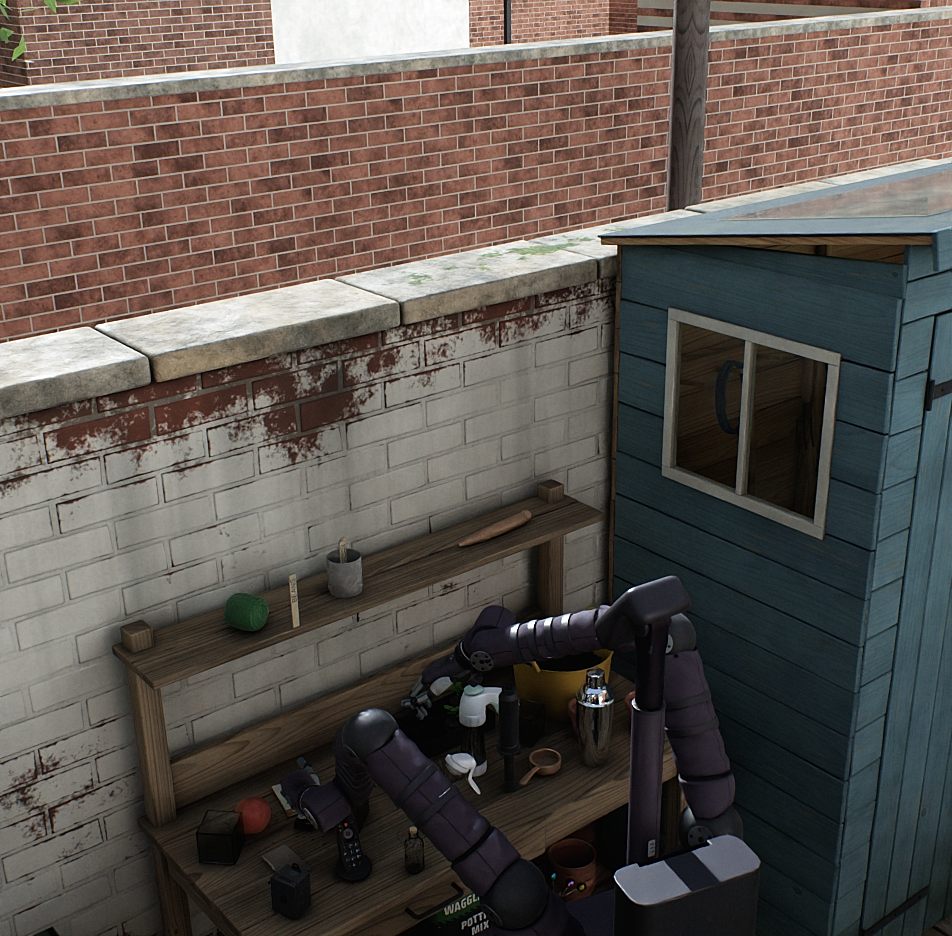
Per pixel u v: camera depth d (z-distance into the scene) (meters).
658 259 3.177
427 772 2.209
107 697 2.774
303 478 2.929
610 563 3.621
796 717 3.214
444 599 3.314
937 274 2.741
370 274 3.132
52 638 2.651
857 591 2.962
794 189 4.010
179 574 2.795
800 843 3.324
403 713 3.239
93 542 2.644
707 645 3.398
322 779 2.995
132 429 2.624
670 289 3.173
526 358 3.244
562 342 3.305
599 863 3.643
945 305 2.790
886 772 3.255
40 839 2.778
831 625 3.049
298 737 3.060
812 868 3.309
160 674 2.593
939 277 2.744
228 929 2.689
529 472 3.371
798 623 3.128
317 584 2.936
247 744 2.970
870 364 2.774
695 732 2.304
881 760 3.226
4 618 2.571
